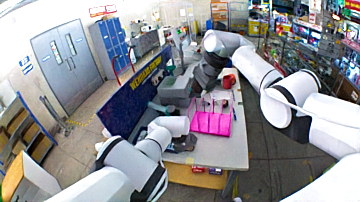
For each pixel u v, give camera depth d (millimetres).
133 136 807
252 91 2346
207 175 1116
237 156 619
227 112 875
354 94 1147
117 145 217
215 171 1061
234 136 718
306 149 1244
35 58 1418
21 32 867
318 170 977
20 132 1150
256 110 1948
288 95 173
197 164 624
